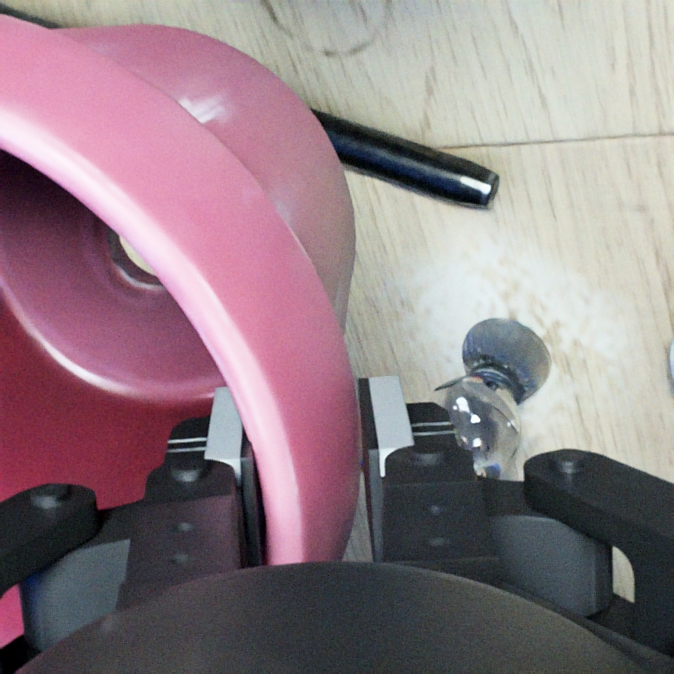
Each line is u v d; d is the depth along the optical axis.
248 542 0.218
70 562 0.198
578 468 0.200
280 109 0.310
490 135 0.687
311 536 0.231
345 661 0.102
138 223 0.211
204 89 0.281
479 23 0.657
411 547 0.168
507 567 0.202
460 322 0.756
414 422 0.237
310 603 0.110
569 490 0.194
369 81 0.697
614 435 0.757
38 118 0.213
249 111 0.290
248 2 0.700
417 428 0.234
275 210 0.241
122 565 0.201
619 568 0.808
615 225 0.687
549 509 0.197
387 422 0.226
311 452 0.230
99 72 0.232
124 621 0.115
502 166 0.694
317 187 0.300
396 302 0.766
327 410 0.237
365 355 0.795
